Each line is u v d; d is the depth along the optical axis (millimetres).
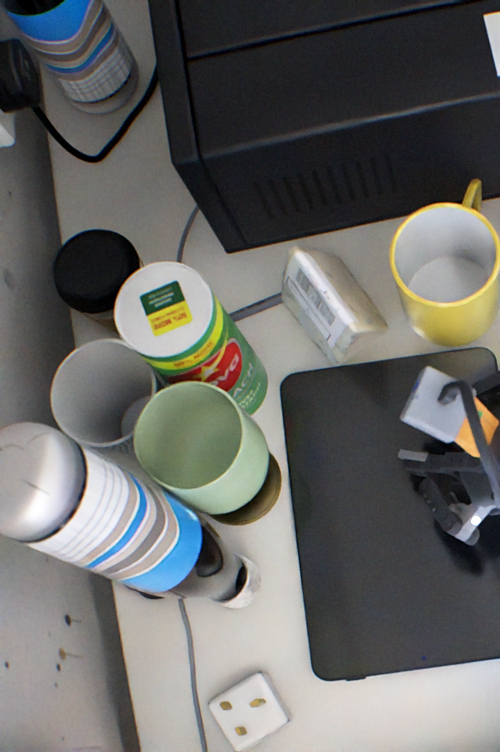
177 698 850
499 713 847
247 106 732
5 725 675
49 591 793
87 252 779
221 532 863
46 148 972
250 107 732
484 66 734
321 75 734
